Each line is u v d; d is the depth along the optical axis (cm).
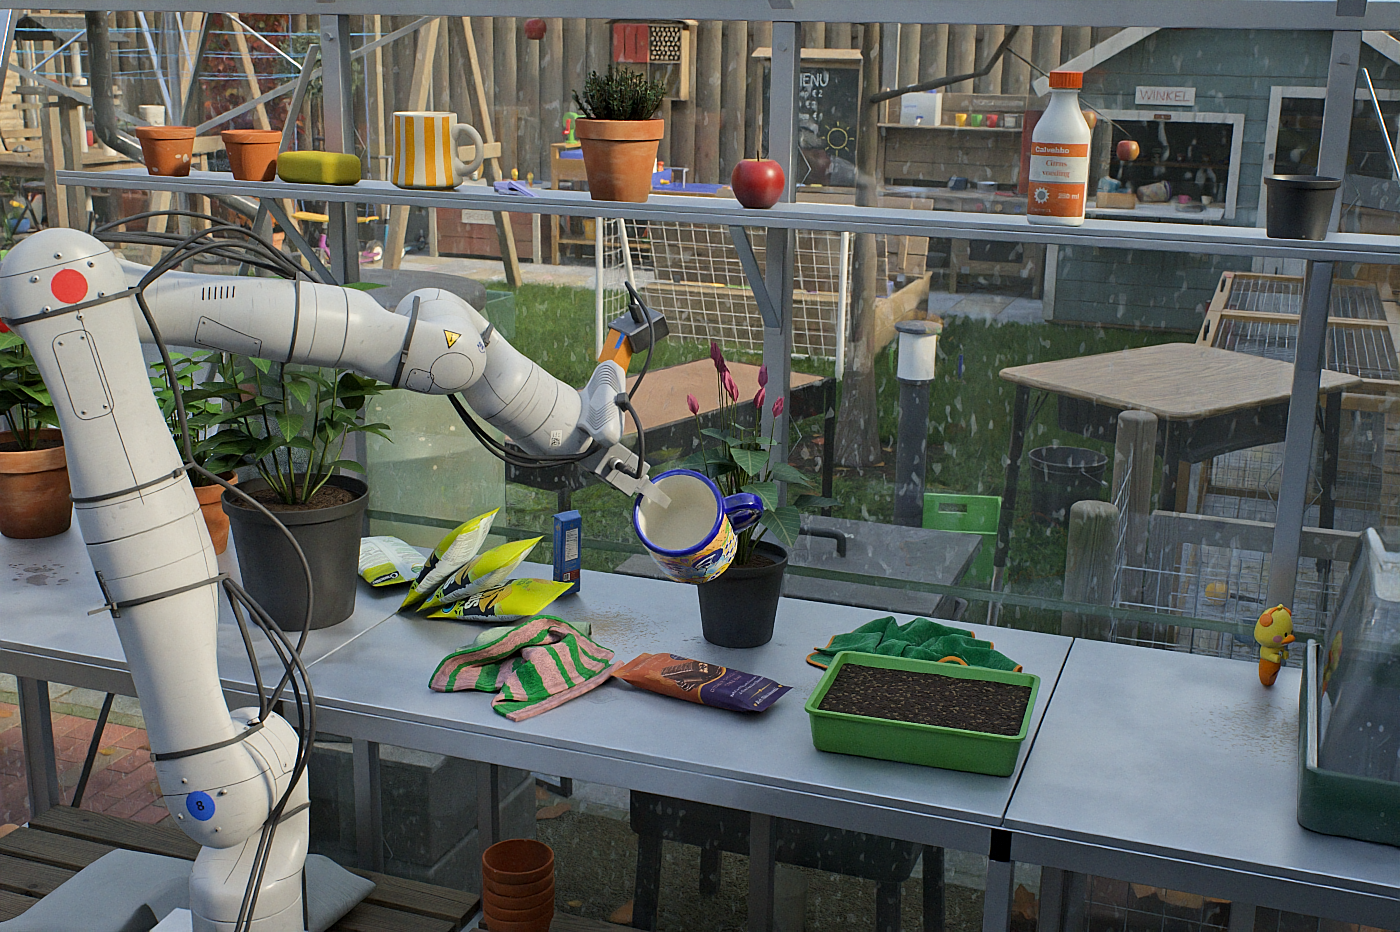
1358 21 174.4
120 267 123.8
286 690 180.6
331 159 209.3
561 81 1129.7
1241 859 147.1
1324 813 150.9
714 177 1108.2
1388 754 163.5
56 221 875.6
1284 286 534.0
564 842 319.6
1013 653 195.2
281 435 253.2
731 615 193.3
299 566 194.6
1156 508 543.4
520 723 172.9
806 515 278.7
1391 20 173.2
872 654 180.6
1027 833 153.7
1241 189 840.1
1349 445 598.7
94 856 250.9
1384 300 497.2
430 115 203.2
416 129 203.4
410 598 203.3
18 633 195.7
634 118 194.8
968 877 308.8
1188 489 398.7
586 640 189.4
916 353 404.0
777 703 179.3
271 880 133.6
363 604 207.7
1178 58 834.9
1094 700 181.7
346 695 179.3
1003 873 155.6
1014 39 1017.3
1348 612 456.0
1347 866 146.0
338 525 195.4
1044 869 207.5
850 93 1045.4
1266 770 165.0
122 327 123.1
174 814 129.9
